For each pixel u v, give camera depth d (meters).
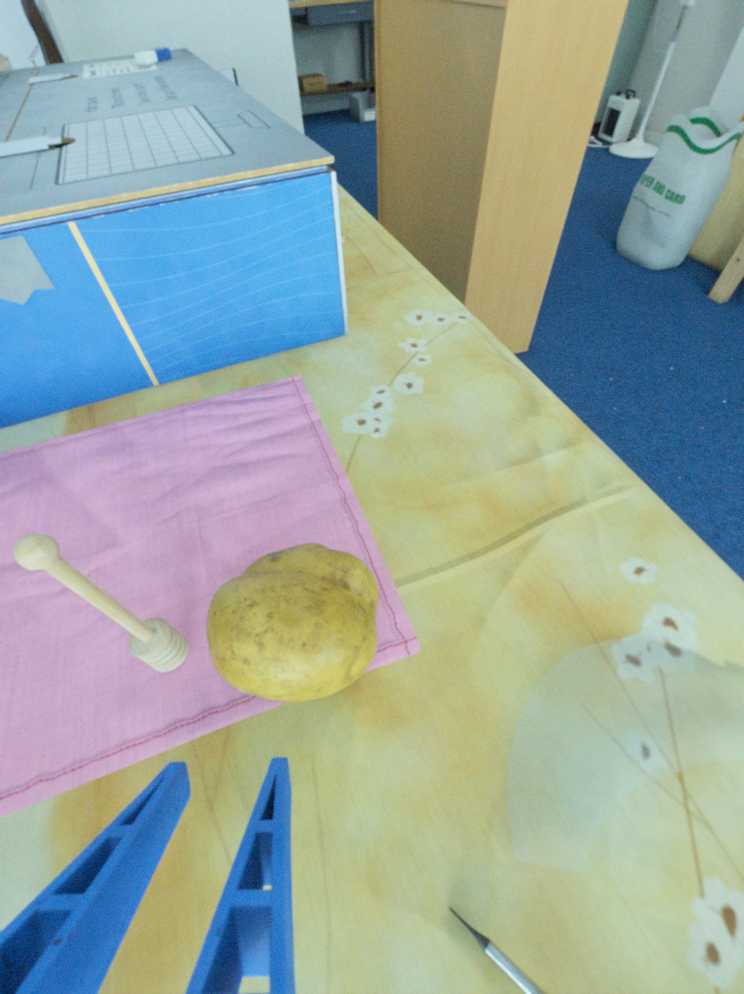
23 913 0.069
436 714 0.202
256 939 0.069
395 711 0.204
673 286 1.880
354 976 0.152
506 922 0.158
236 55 1.138
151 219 0.280
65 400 0.345
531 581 0.242
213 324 0.346
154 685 0.215
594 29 0.947
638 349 1.610
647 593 0.233
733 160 1.761
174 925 0.162
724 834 0.171
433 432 0.318
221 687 0.213
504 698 0.205
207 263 0.312
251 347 0.374
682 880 0.163
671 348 1.606
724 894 0.160
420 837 0.175
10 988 0.065
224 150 0.314
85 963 0.068
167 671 0.219
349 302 0.438
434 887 0.165
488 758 0.191
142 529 0.274
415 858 0.171
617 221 2.323
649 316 1.743
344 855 0.172
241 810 0.183
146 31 1.052
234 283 0.329
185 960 0.156
